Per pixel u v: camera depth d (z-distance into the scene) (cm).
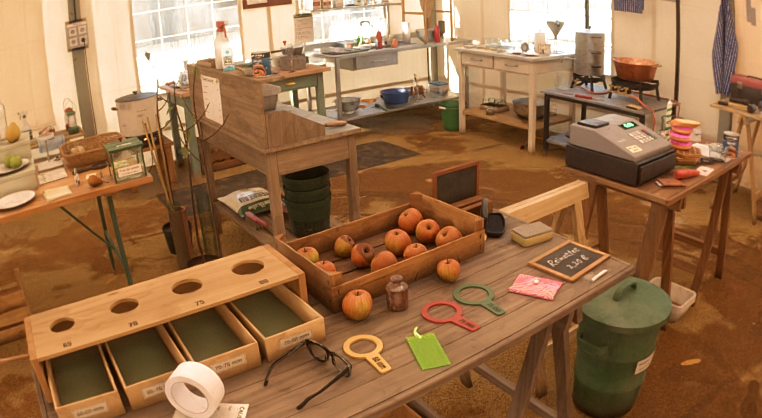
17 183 237.3
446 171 185.2
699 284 253.2
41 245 367.7
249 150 286.1
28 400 211.0
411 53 663.4
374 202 410.9
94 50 466.6
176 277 135.4
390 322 135.0
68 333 112.0
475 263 159.6
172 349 120.6
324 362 121.7
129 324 115.9
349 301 133.6
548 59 471.7
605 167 214.6
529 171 455.0
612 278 145.9
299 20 555.1
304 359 122.9
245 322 128.0
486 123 601.4
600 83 501.2
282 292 142.8
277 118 261.6
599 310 181.8
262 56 256.6
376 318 136.9
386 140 557.9
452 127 576.6
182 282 134.4
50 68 446.5
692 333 236.1
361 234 176.1
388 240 162.9
